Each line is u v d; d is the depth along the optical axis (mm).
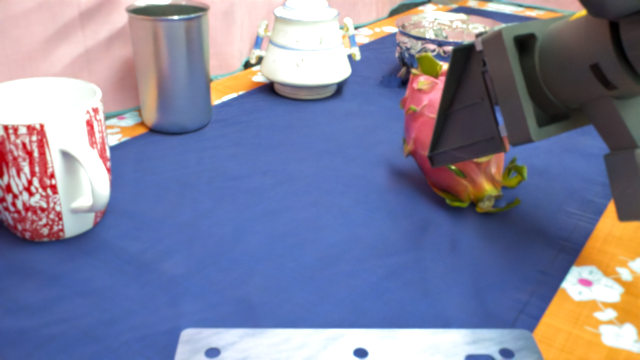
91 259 414
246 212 473
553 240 449
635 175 354
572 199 504
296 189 507
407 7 1781
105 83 623
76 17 584
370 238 446
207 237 441
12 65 562
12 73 565
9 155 390
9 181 399
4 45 552
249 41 812
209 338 349
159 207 476
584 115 398
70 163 406
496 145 410
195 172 529
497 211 470
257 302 379
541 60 381
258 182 516
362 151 575
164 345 345
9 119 449
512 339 355
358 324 364
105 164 436
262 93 705
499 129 393
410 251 432
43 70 581
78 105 459
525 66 389
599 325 371
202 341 347
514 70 373
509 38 374
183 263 413
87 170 384
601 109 372
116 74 625
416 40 683
